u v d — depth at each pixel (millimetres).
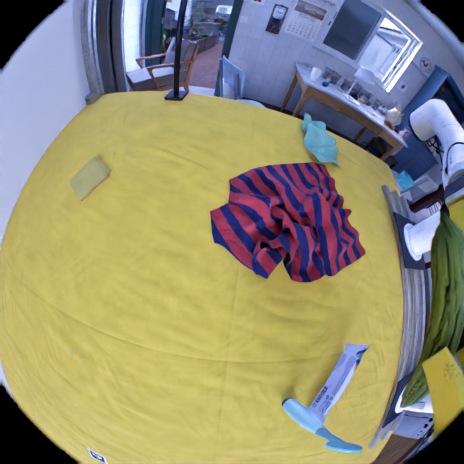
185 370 197
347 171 462
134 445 86
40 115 186
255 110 483
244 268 283
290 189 340
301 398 202
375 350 260
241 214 310
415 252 360
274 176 363
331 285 303
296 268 299
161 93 444
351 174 462
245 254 286
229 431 154
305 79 1000
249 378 209
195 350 214
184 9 172
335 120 1914
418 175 1750
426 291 1419
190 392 181
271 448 138
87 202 259
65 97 251
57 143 288
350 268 328
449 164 131
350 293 304
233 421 167
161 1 600
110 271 229
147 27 865
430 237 301
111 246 244
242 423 167
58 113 258
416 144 1348
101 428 82
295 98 1772
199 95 468
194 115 414
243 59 1389
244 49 1267
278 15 771
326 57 1165
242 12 824
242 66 1475
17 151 151
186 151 354
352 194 423
